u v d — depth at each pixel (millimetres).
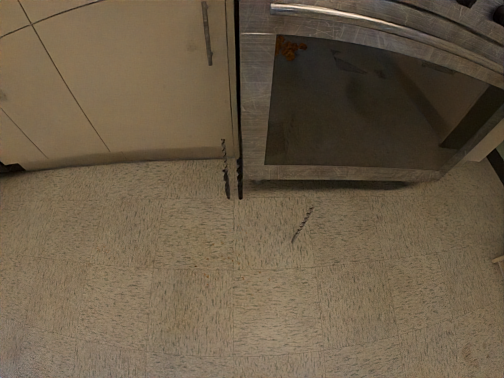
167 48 488
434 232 852
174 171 968
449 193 973
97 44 436
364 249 810
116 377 534
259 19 323
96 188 908
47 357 522
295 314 686
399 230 855
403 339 628
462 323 636
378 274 758
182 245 796
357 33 337
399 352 605
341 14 267
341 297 716
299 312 689
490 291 695
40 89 505
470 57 287
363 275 756
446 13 273
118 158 958
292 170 742
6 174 939
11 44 351
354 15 267
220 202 895
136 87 581
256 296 715
